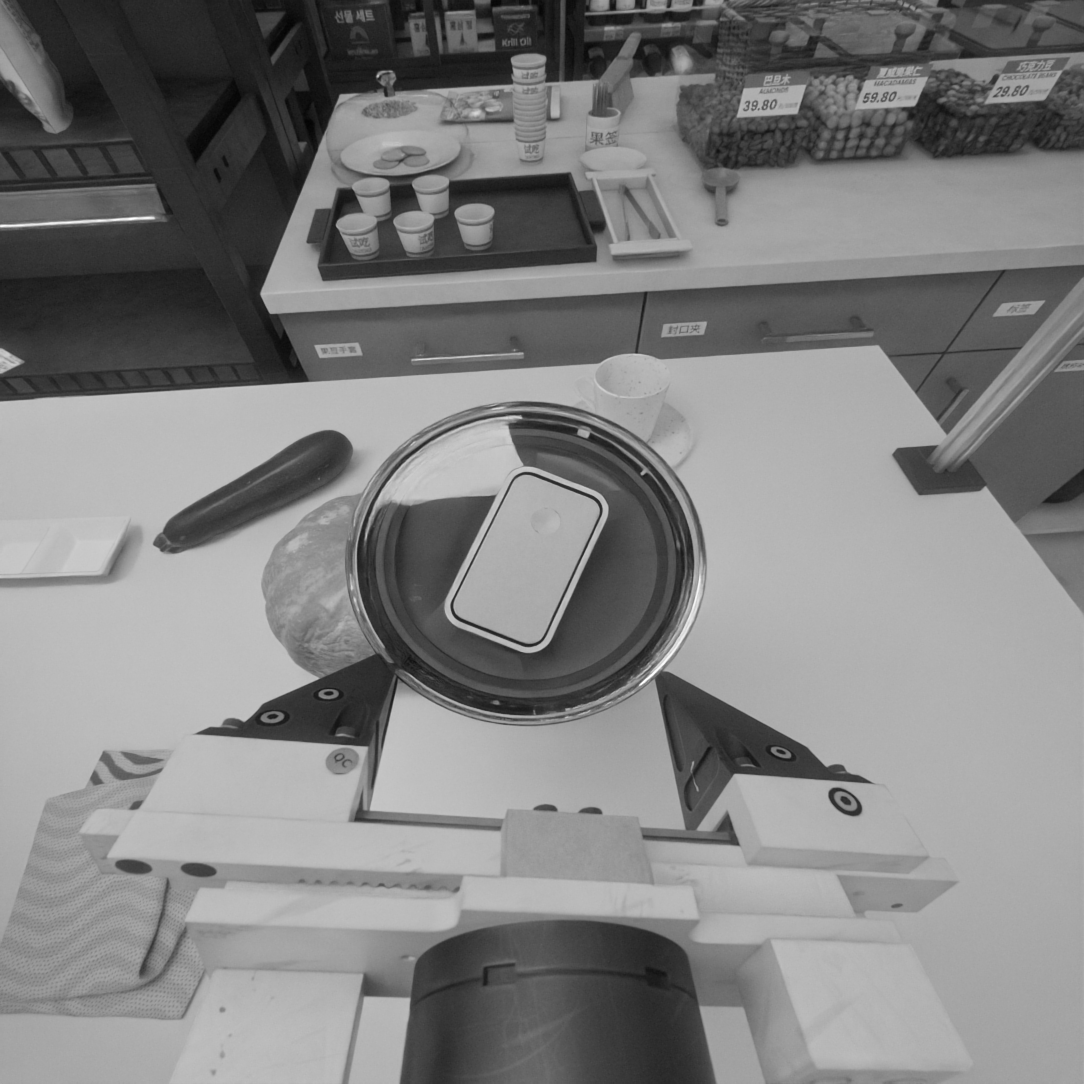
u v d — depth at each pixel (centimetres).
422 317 75.5
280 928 10.4
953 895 34.7
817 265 70.5
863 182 82.8
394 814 14.0
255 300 71.3
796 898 13.0
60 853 36.0
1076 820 37.0
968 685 42.7
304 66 108.2
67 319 93.2
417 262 69.4
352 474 58.0
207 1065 10.2
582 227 75.4
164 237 97.7
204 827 11.5
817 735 40.8
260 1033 10.7
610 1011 9.3
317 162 93.6
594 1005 9.3
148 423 63.8
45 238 96.7
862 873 13.9
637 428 54.8
